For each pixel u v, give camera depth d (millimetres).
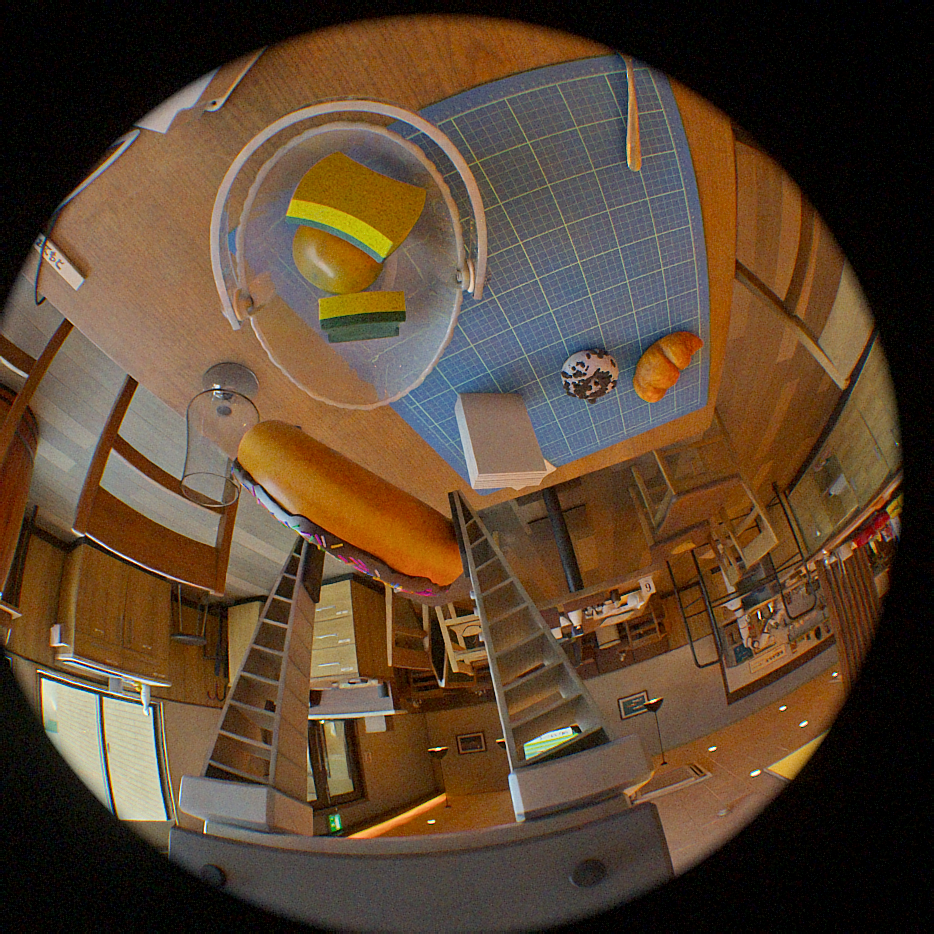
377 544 125
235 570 2685
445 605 3975
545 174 296
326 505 122
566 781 62
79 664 1578
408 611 3985
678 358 459
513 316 442
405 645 5316
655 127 238
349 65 188
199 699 2754
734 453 1698
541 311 440
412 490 725
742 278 674
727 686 4761
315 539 124
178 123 160
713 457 2323
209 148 222
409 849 58
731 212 312
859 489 1846
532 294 418
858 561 2372
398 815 4240
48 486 1548
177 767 2160
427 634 2287
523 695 91
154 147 197
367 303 317
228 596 3126
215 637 3254
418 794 5173
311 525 123
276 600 124
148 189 231
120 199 225
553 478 760
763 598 4899
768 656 4619
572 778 62
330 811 3415
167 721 2328
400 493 135
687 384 573
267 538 2341
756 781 1915
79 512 540
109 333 346
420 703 6533
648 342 492
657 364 473
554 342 482
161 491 1791
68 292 278
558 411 595
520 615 106
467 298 415
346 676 2492
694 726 4700
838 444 2054
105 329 339
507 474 479
